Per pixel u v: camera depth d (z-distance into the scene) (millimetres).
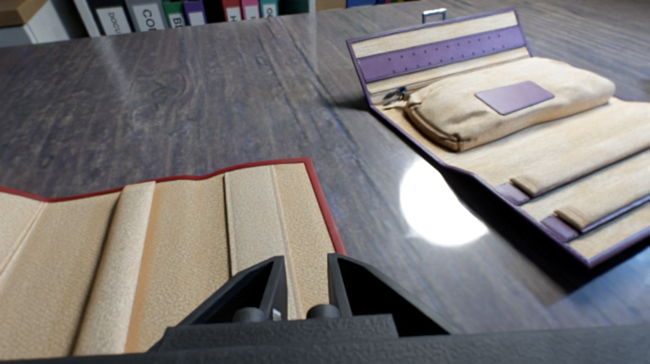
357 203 252
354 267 86
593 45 482
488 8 630
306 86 400
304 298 191
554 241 204
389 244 223
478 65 401
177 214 242
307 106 363
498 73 354
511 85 331
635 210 222
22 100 385
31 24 609
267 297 66
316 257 212
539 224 213
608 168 254
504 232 229
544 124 322
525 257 213
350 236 228
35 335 178
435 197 255
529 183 234
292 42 512
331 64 447
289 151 303
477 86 333
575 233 205
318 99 375
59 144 317
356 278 87
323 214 240
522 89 327
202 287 198
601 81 343
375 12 623
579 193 235
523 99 315
